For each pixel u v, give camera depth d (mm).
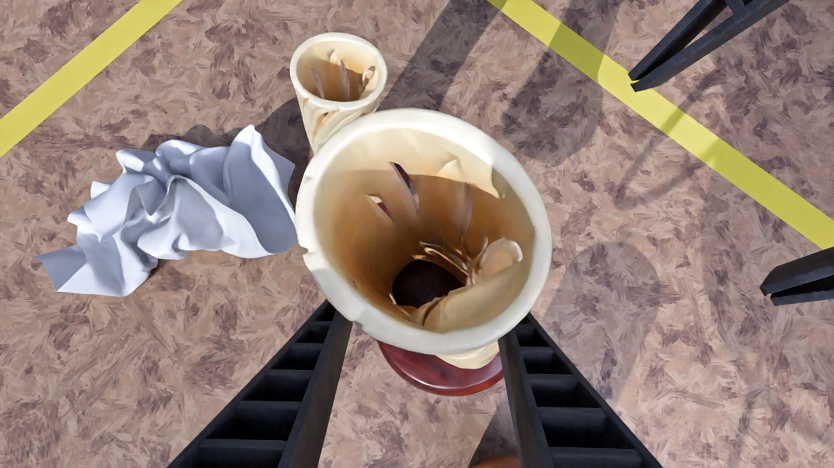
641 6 465
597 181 426
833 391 389
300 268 407
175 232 368
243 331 395
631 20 462
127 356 390
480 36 457
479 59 451
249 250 394
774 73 451
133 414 381
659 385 389
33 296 400
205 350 392
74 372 387
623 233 416
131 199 361
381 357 392
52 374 387
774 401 387
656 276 408
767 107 443
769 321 401
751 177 428
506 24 460
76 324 395
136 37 453
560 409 97
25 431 377
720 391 388
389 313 97
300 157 429
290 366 118
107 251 396
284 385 108
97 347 392
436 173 113
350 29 457
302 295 402
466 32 458
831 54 455
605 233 416
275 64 449
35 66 446
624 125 438
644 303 403
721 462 377
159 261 407
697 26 102
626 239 415
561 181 426
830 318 402
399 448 377
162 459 374
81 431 378
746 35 459
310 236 92
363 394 385
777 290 99
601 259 411
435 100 442
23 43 451
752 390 389
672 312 402
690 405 386
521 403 103
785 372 392
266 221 408
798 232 417
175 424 379
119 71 445
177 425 379
